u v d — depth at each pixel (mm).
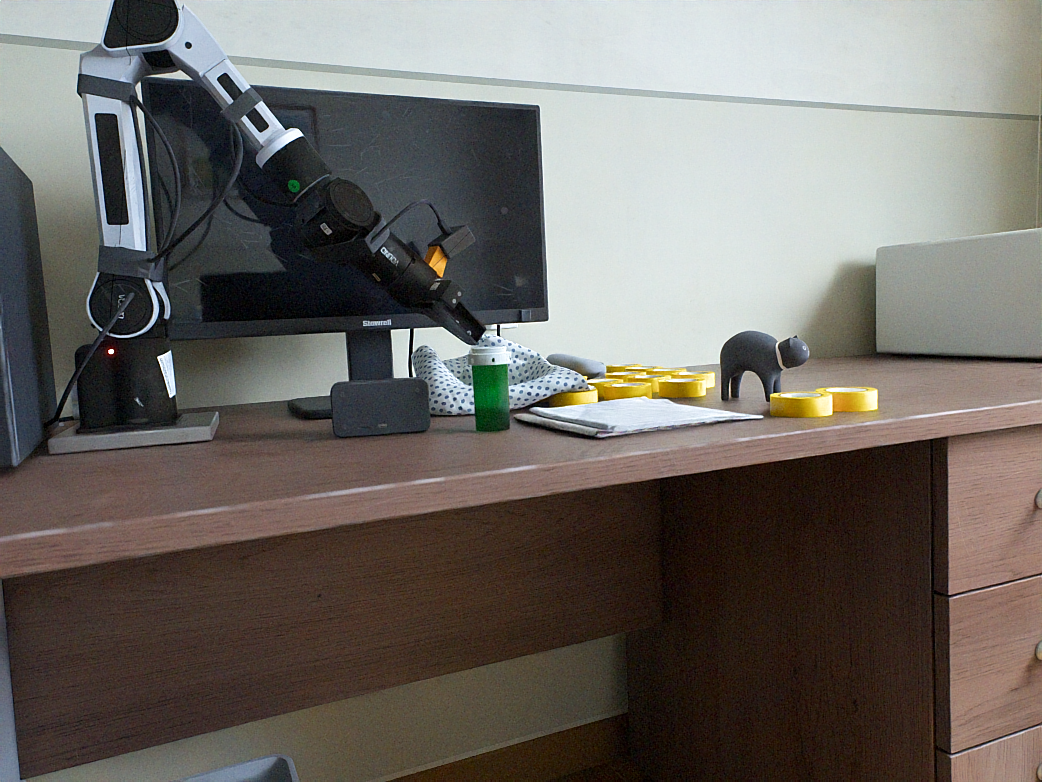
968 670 857
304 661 1094
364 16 1255
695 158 1518
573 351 1441
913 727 892
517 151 1113
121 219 821
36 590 961
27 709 967
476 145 1088
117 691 1004
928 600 859
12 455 682
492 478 600
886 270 1617
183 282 953
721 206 1550
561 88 1397
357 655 1123
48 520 513
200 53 826
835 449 736
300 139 864
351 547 1109
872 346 1732
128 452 775
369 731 1335
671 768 1351
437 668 1173
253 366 1222
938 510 840
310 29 1224
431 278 934
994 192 1847
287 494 553
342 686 1118
